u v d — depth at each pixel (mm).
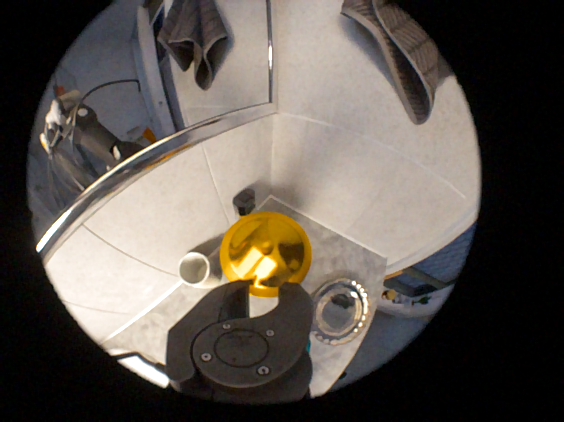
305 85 209
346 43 110
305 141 277
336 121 212
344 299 197
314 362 87
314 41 139
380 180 194
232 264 171
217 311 52
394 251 216
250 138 259
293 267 161
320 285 241
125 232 120
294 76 210
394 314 279
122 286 118
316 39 135
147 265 162
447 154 66
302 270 158
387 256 240
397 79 86
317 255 304
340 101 184
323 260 291
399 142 140
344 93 171
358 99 160
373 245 269
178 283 251
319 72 175
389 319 307
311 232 361
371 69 113
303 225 382
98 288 74
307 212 400
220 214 286
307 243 190
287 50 179
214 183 234
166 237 184
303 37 144
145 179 129
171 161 151
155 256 174
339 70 150
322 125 229
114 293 101
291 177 367
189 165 176
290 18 126
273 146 345
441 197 89
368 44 88
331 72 162
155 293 192
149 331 126
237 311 78
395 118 128
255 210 318
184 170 172
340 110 194
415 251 163
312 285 245
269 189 455
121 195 107
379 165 184
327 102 202
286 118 274
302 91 220
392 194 183
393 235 208
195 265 267
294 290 82
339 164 248
